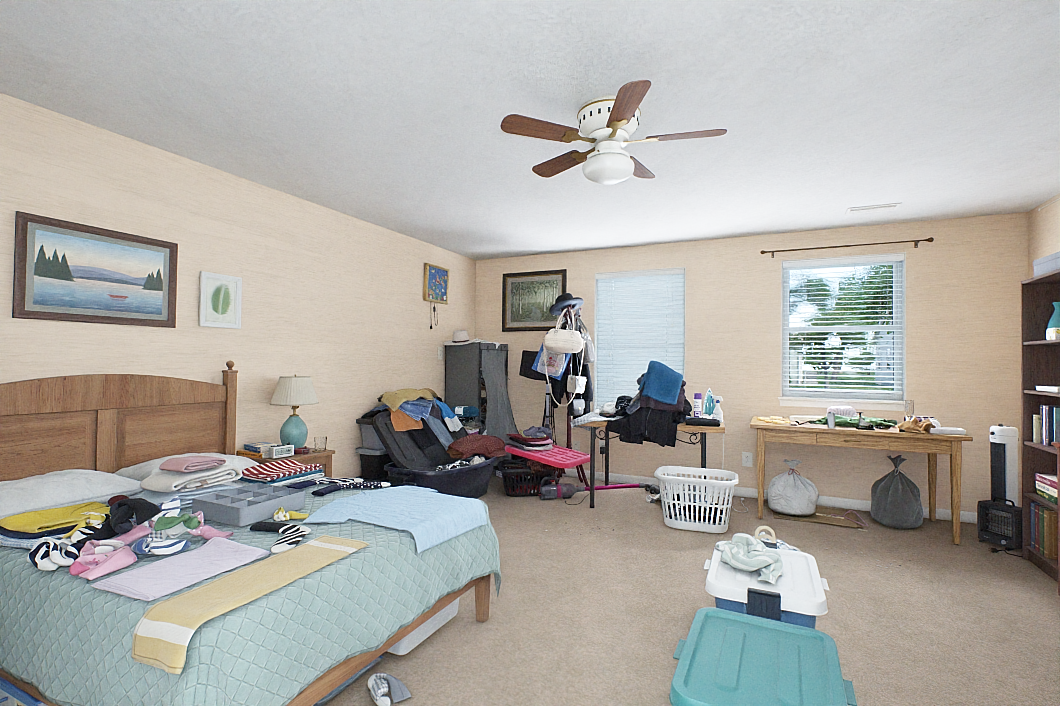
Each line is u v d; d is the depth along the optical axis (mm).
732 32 1833
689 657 1432
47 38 1915
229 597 1358
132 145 2791
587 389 5112
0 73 2156
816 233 4504
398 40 1902
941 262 4118
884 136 2648
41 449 2394
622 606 2555
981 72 2063
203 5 1726
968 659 2128
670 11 1728
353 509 2186
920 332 4167
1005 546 3430
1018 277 3912
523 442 4714
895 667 2065
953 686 1946
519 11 1737
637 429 4074
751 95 2261
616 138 2361
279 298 3624
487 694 1867
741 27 1805
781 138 2686
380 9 1735
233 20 1800
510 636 2263
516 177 3301
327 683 1554
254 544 1788
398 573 1807
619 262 5265
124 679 1281
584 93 2261
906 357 4203
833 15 1738
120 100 2371
